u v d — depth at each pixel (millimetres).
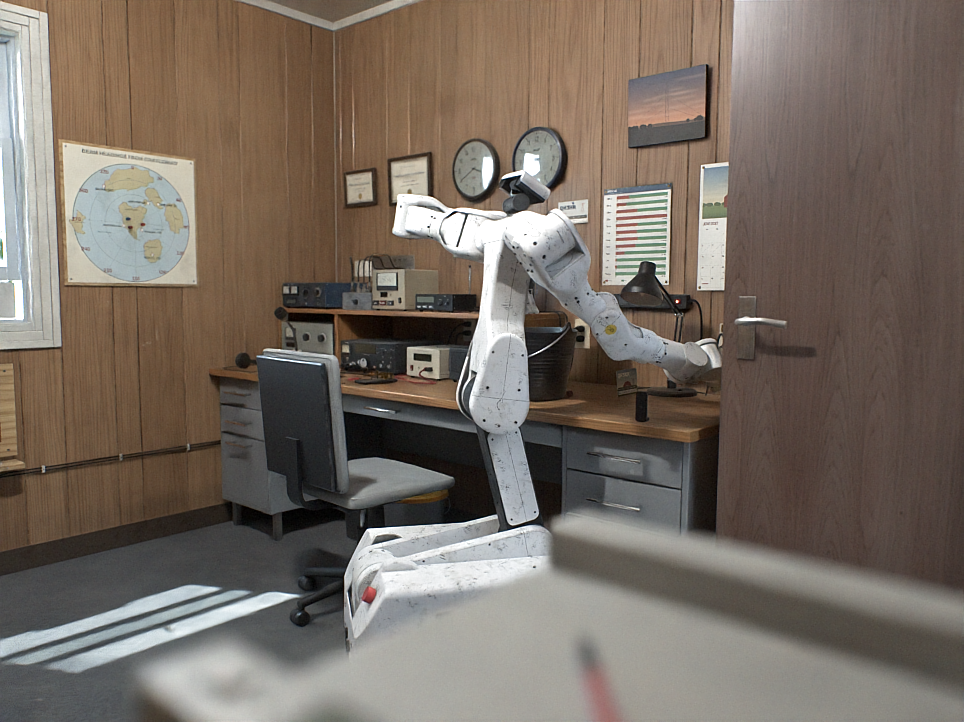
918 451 1605
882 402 1647
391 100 3656
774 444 1816
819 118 1701
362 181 3799
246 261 3619
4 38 2863
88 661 2248
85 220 3057
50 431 3022
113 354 3187
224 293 3546
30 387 2958
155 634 2429
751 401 1849
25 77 2869
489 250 2082
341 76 3890
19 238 2942
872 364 1656
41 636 2410
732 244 1858
